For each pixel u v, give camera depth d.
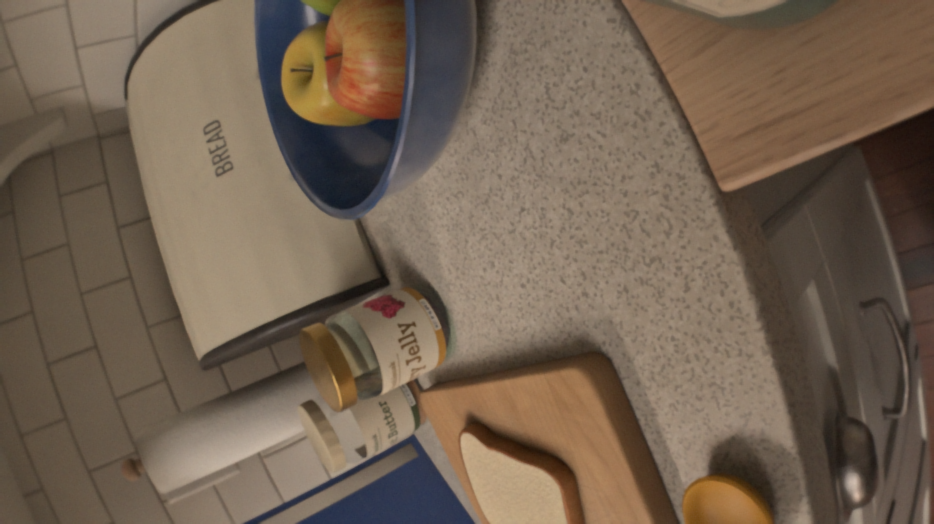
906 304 0.611
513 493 0.306
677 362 0.211
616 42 0.182
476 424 0.334
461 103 0.220
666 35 0.164
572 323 0.260
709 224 0.178
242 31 0.416
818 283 0.296
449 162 0.302
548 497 0.273
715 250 0.179
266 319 0.396
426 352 0.344
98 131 0.551
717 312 0.187
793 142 0.140
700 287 0.190
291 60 0.279
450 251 0.334
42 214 0.491
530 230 0.264
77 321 0.494
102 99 0.494
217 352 0.410
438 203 0.327
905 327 0.597
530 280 0.277
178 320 0.572
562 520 0.269
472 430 0.327
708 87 0.159
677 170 0.182
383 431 0.414
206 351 0.433
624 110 0.192
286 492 0.587
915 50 0.094
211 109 0.402
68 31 0.354
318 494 0.431
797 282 0.268
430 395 0.388
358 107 0.234
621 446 0.229
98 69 0.439
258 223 0.399
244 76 0.410
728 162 0.163
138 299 0.548
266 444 0.508
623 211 0.210
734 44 0.144
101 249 0.533
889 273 0.576
